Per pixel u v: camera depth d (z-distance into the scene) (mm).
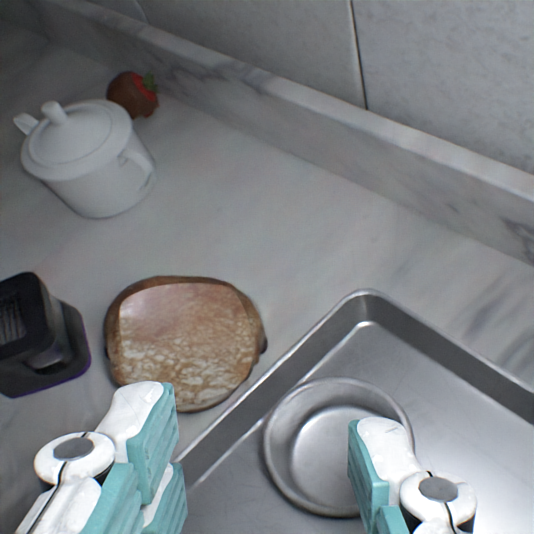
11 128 627
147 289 366
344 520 349
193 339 372
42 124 504
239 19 456
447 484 120
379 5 347
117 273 491
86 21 575
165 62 532
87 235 521
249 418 390
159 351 367
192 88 540
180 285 372
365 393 345
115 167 481
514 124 354
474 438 357
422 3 325
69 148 472
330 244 458
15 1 663
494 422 360
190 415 409
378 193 469
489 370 363
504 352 384
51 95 642
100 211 515
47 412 436
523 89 328
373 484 124
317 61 434
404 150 395
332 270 446
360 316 412
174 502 143
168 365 368
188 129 564
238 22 460
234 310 380
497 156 389
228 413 384
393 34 359
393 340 402
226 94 503
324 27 396
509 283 408
